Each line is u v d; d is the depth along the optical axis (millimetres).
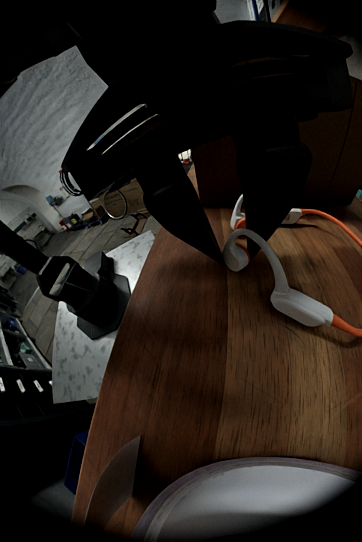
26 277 2210
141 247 439
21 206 2562
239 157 60
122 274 374
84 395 160
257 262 98
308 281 73
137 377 63
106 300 268
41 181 2034
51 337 948
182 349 71
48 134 1026
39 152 1272
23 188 2278
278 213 51
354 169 66
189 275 107
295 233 106
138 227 1895
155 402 51
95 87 645
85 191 56
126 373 65
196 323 80
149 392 55
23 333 896
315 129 60
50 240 3483
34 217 3083
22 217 2651
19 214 2531
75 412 326
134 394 55
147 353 73
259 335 64
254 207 72
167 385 57
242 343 64
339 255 73
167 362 67
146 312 94
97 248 1860
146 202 51
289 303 56
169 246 138
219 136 51
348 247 73
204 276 103
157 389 56
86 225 2611
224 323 75
